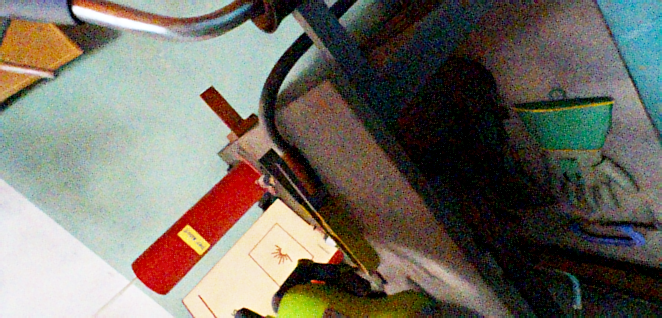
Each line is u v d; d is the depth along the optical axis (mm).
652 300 897
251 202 511
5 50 563
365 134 161
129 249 698
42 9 153
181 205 754
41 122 646
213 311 455
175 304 730
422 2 668
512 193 845
